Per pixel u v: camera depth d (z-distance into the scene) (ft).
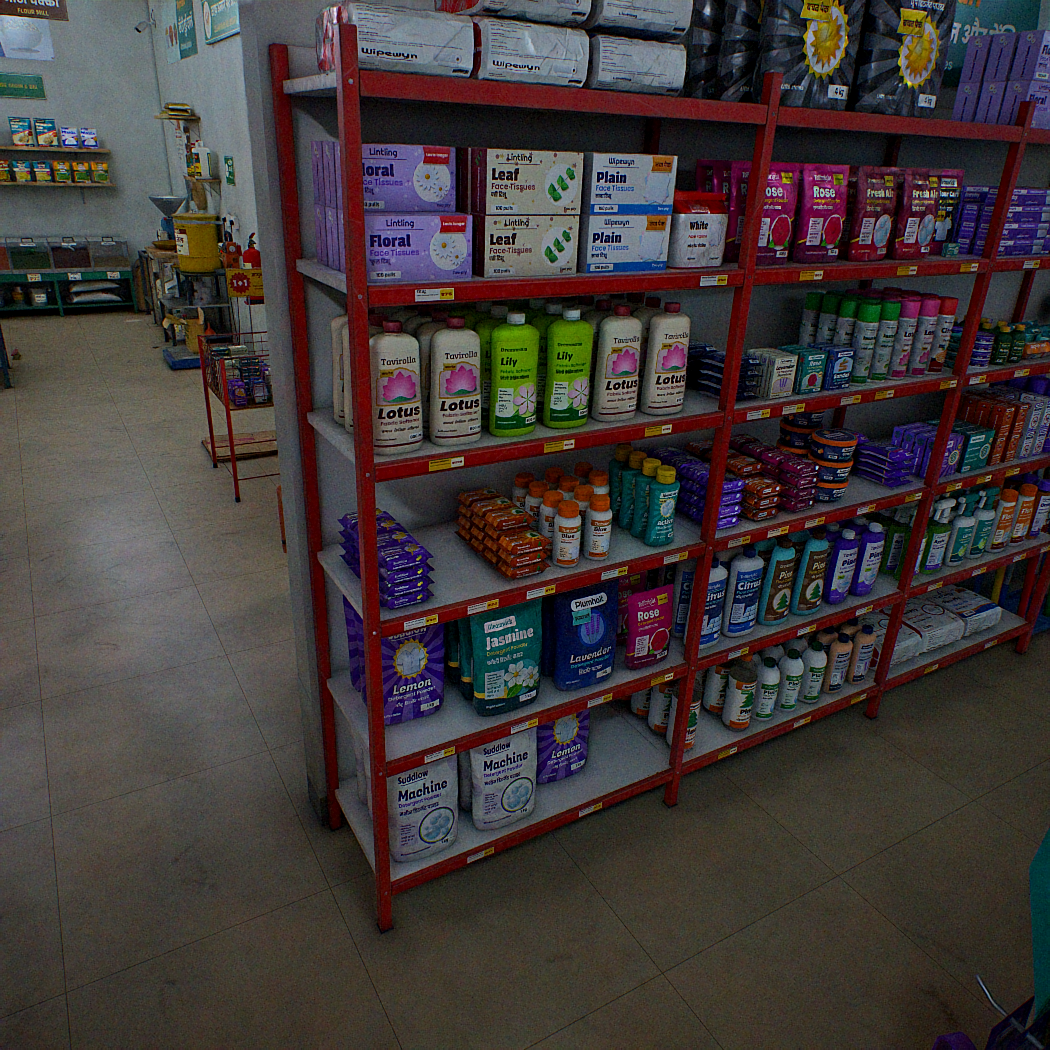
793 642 8.785
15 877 6.903
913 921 6.840
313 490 6.158
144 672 9.606
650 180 5.347
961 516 9.052
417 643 6.194
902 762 8.660
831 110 5.745
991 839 7.711
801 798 8.113
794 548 8.051
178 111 23.808
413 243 4.725
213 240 23.539
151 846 7.259
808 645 9.061
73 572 11.725
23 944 6.338
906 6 5.943
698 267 5.821
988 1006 6.170
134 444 16.669
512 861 7.258
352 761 7.422
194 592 11.339
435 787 6.503
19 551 12.248
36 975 6.109
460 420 5.301
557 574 6.173
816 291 8.166
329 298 5.767
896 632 8.866
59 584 11.399
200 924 6.558
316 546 6.345
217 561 12.195
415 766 6.065
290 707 9.115
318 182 5.081
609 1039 5.831
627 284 5.416
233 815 7.628
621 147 6.479
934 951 6.585
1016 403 8.717
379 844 6.174
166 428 17.657
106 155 28.270
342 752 7.326
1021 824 7.903
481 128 5.861
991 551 9.582
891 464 8.023
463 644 6.435
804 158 7.456
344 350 5.296
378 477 5.022
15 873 6.940
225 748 8.462
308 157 5.358
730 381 6.218
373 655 5.498
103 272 27.956
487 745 6.723
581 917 6.753
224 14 19.099
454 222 4.800
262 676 9.622
